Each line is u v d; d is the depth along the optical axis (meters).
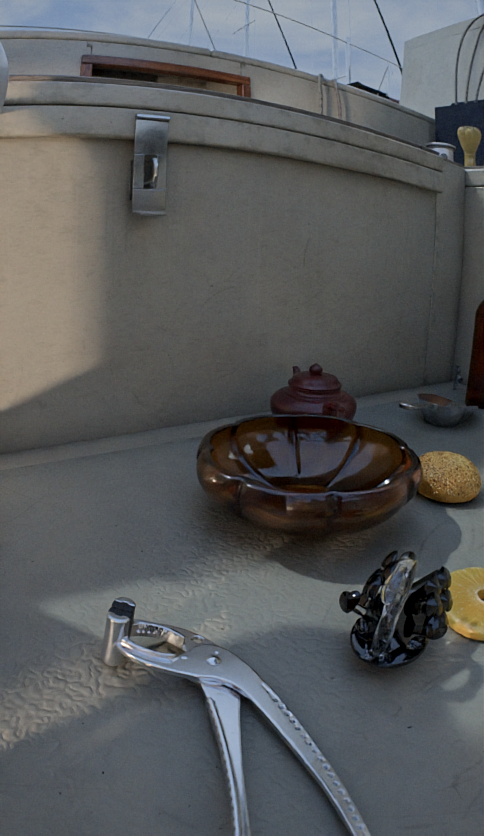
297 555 0.359
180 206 0.543
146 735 0.199
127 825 0.147
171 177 0.526
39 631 0.263
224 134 0.522
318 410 0.541
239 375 0.652
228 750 0.180
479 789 0.156
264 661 0.254
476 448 0.567
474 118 1.216
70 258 0.498
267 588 0.320
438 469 0.434
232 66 1.013
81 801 0.156
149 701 0.221
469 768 0.170
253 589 0.319
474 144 0.845
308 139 0.579
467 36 1.206
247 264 0.610
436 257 0.787
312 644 0.267
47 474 0.472
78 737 0.192
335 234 0.666
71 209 0.482
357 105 1.223
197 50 0.959
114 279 0.531
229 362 0.638
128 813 0.153
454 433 0.617
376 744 0.193
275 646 0.266
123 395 0.577
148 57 0.908
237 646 0.266
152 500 0.434
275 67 1.071
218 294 0.602
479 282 0.807
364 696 0.226
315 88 1.143
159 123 0.476
